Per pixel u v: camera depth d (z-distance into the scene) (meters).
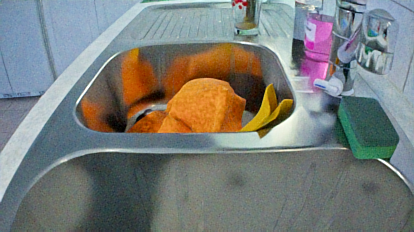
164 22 0.724
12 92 2.098
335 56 0.341
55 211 0.270
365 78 0.416
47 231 0.249
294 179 0.303
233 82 0.595
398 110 0.334
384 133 0.248
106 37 0.624
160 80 0.596
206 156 0.285
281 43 0.535
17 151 0.282
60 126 0.322
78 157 0.280
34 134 0.312
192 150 0.284
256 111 0.586
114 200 0.328
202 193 0.316
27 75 1.991
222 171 0.296
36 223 0.232
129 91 0.574
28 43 1.814
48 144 0.291
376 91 0.380
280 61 0.461
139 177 0.305
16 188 0.227
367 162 0.268
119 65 0.532
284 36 0.605
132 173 0.302
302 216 0.344
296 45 0.527
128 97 0.575
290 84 0.394
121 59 0.533
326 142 0.284
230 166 0.292
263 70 0.537
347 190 0.299
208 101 0.470
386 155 0.249
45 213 0.253
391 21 0.110
